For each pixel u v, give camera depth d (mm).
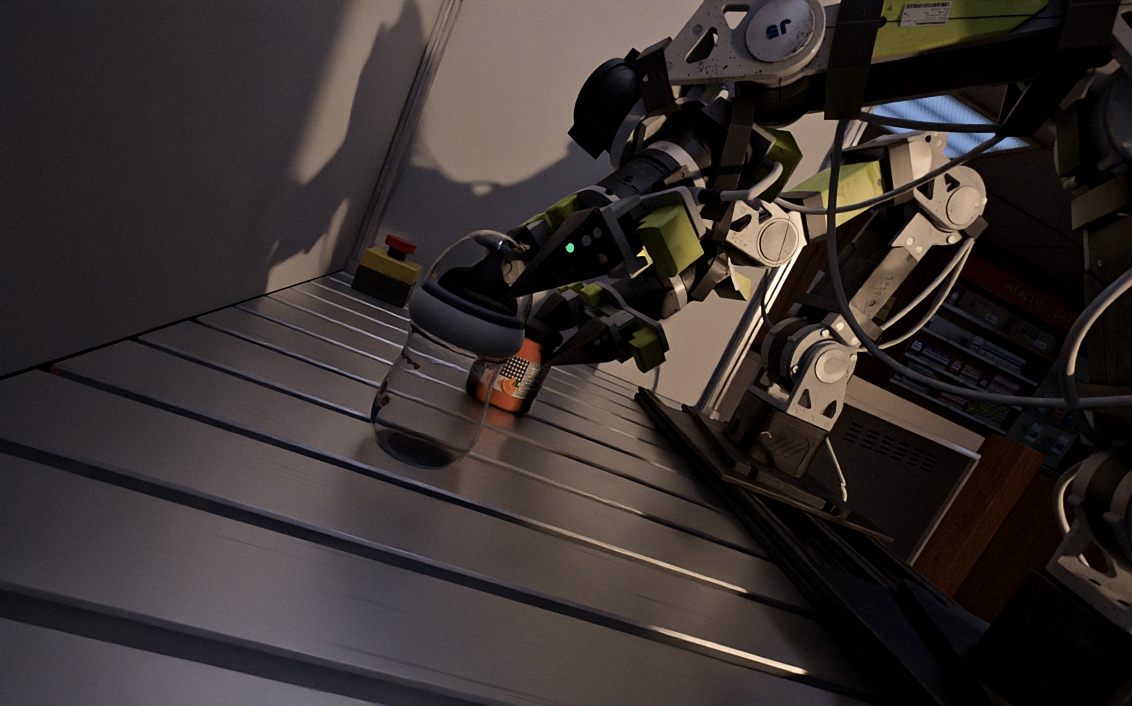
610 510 351
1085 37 240
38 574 146
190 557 172
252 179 362
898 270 515
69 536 161
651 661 223
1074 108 265
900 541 1911
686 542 355
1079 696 240
